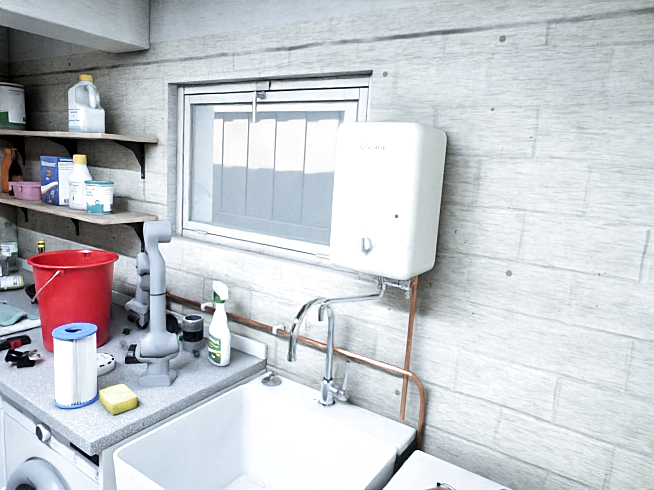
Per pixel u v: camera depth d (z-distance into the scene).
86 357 1.235
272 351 1.604
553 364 1.100
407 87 1.234
